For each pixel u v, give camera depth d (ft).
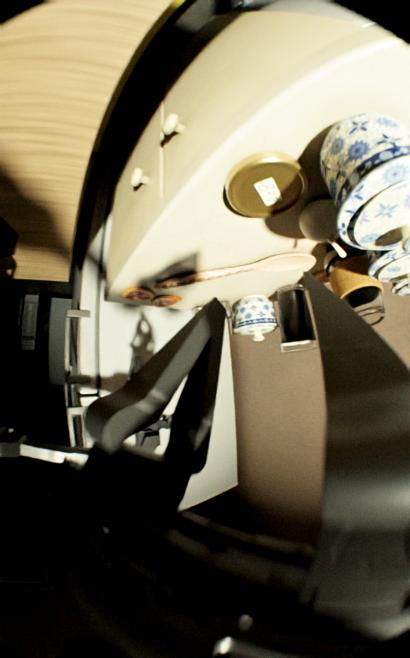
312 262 1.002
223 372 3.123
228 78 0.388
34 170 0.675
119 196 1.540
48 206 0.955
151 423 0.218
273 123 0.327
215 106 0.461
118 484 0.178
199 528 0.175
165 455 0.293
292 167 0.431
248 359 3.125
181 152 0.643
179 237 0.851
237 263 1.115
